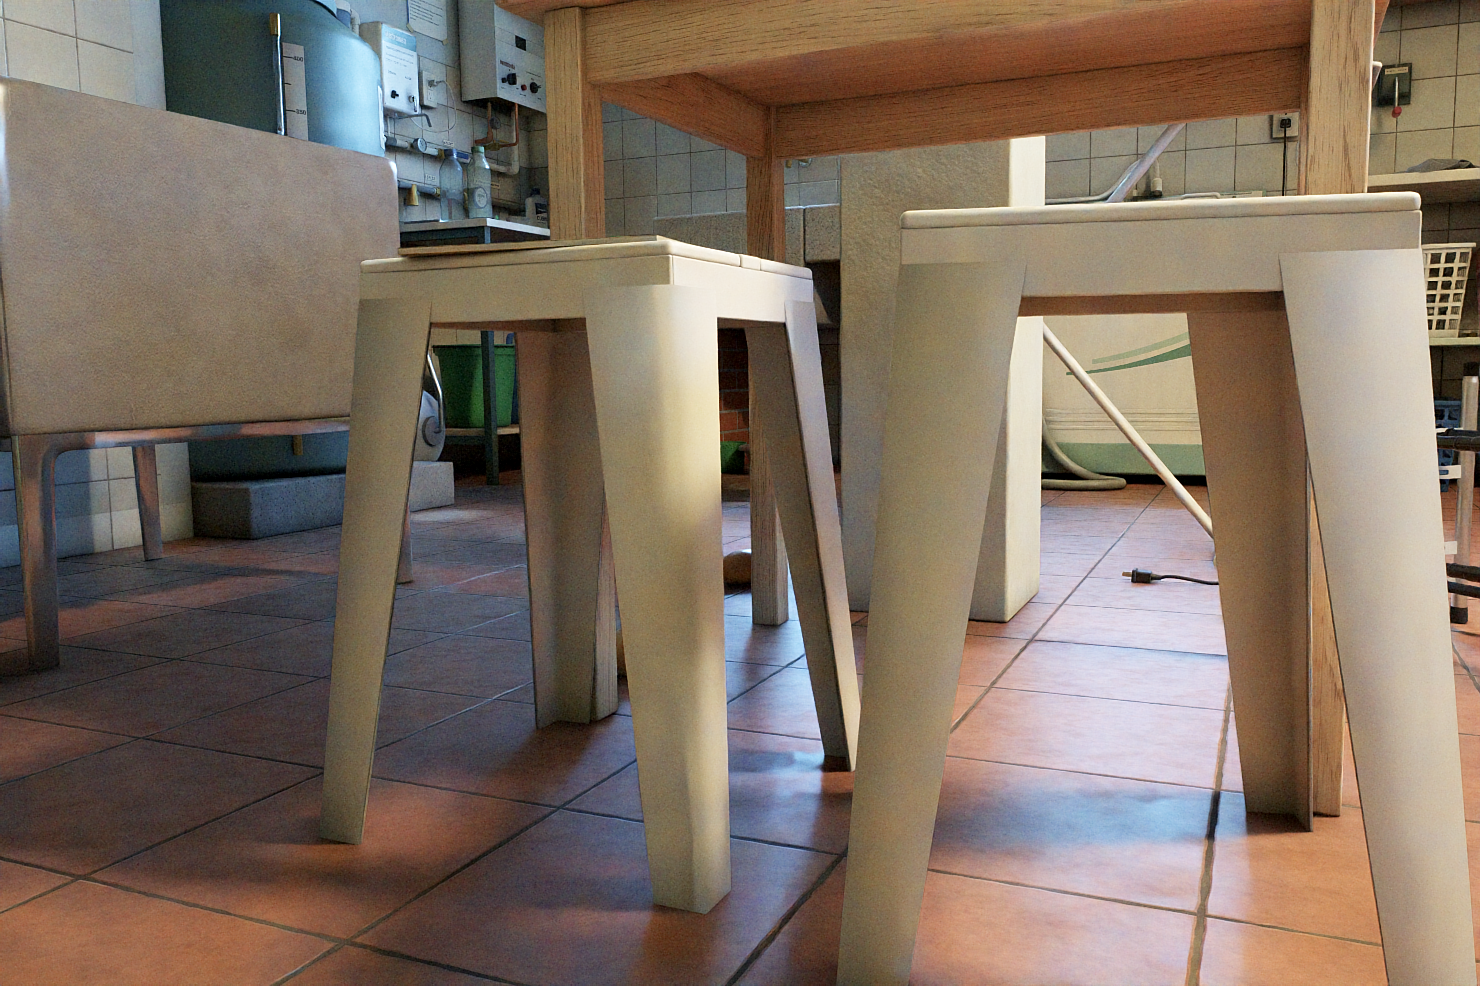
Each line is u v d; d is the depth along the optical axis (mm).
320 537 2636
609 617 1231
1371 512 617
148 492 2316
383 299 887
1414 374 611
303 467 2811
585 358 1132
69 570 2231
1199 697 1275
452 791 1021
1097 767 1058
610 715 1240
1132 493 3290
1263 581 912
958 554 657
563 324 1134
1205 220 627
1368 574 618
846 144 1558
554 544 1181
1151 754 1091
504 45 4381
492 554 2352
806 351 1007
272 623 1726
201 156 1623
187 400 1614
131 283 1531
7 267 1391
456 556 2333
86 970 722
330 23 2828
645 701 800
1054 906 788
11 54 2253
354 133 2883
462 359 3897
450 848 899
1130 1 947
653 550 795
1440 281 3162
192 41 2626
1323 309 619
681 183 4562
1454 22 3469
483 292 849
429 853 890
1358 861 852
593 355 812
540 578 1165
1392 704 617
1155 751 1100
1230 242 626
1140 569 1962
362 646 902
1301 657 885
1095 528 2599
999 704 1260
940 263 655
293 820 960
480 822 950
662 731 795
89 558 2377
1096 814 948
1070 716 1213
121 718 1255
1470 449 1394
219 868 868
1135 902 792
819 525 1014
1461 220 3513
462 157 4305
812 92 1517
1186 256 631
